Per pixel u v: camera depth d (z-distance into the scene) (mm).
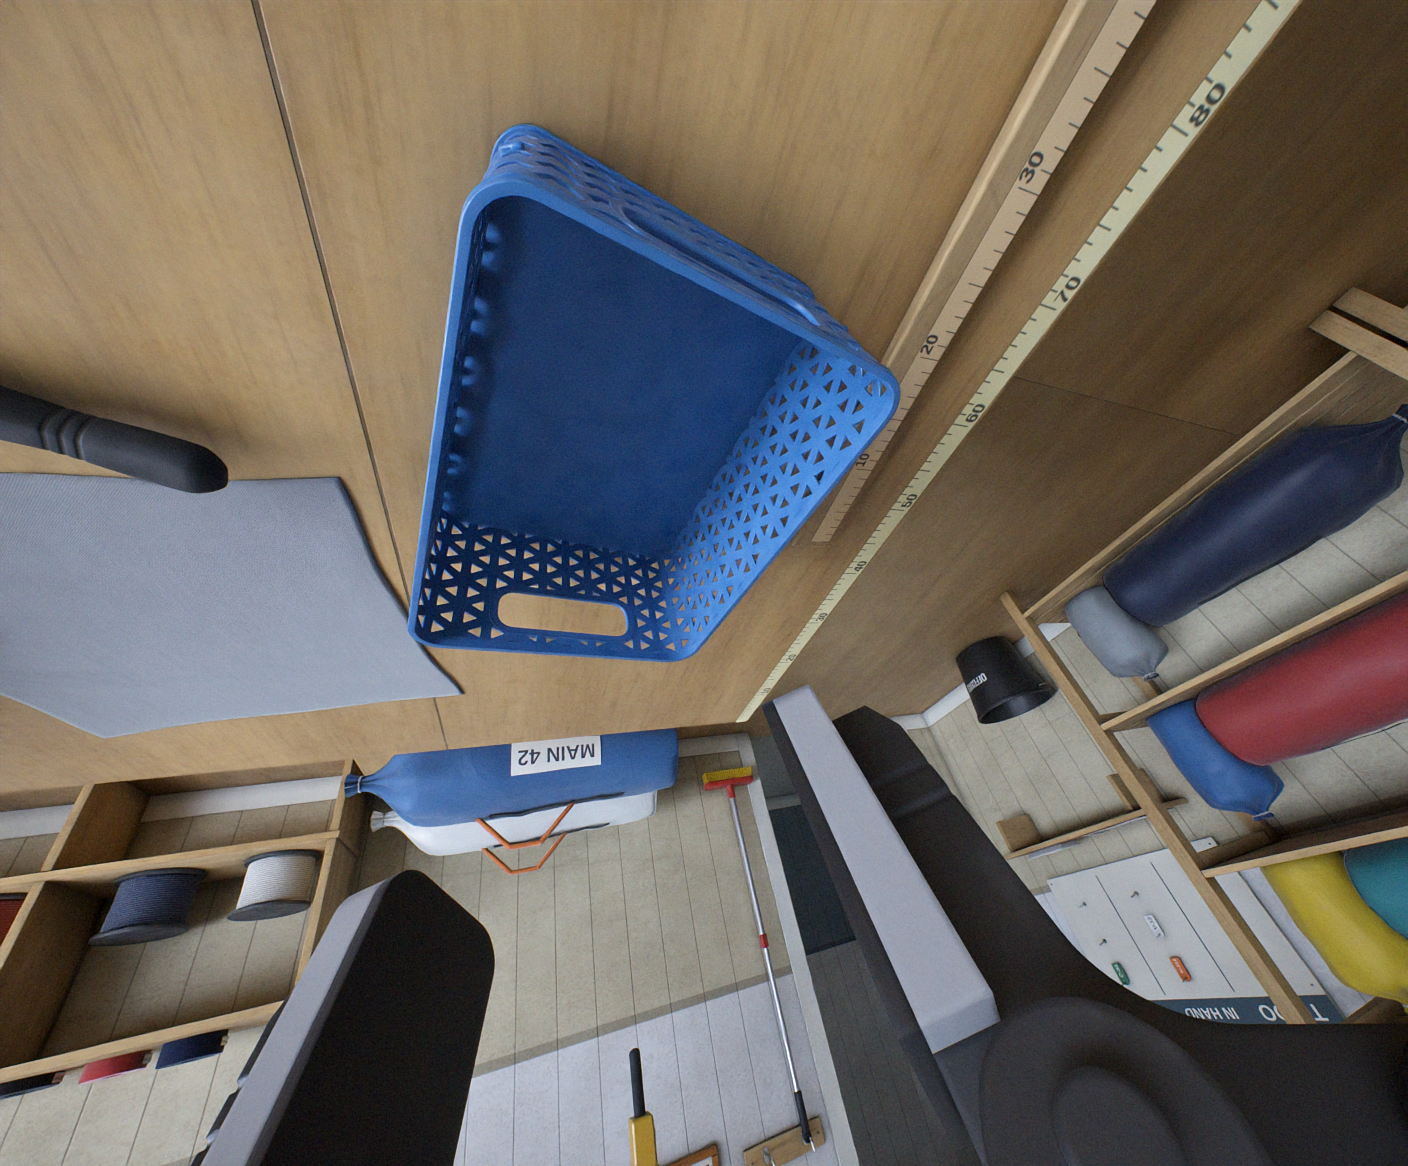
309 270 248
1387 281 1237
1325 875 1351
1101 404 1344
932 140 266
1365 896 1217
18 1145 1292
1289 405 1323
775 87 235
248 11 185
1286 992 1315
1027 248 324
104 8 177
